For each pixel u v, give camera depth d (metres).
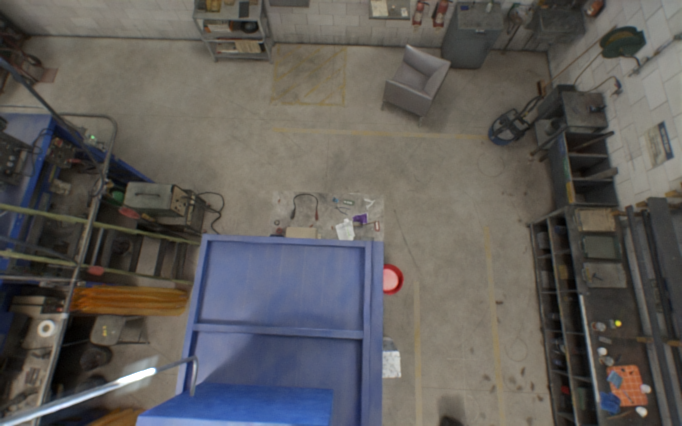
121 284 4.434
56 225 3.529
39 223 2.818
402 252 4.541
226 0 4.664
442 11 4.681
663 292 3.113
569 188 4.004
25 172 2.891
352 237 3.694
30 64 5.356
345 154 4.982
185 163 4.955
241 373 1.935
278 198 3.855
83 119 5.188
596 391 3.244
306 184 4.844
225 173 4.903
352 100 5.259
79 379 4.102
